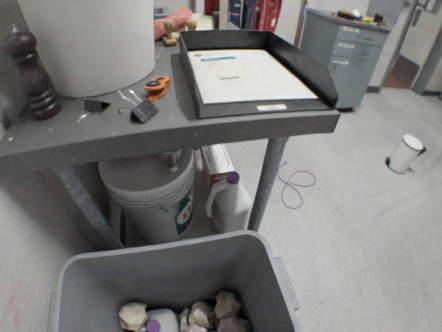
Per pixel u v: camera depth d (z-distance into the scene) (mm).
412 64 2786
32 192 405
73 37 298
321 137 1814
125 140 318
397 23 1931
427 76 2623
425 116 2338
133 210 653
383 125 2050
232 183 728
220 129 347
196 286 667
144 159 663
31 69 280
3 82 323
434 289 920
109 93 397
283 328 403
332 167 1568
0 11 291
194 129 336
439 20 2153
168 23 566
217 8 823
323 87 402
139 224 725
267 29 1768
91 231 697
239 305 700
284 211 1292
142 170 632
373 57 1672
